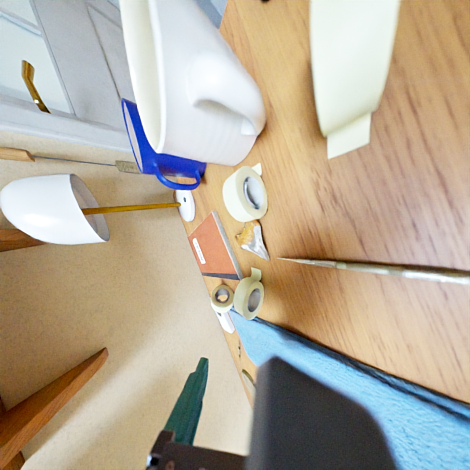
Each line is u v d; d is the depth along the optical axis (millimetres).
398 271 67
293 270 125
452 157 50
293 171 98
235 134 95
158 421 263
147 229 336
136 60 81
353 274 87
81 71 387
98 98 400
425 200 58
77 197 187
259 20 87
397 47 53
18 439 132
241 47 102
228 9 101
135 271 298
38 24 349
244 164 134
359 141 68
